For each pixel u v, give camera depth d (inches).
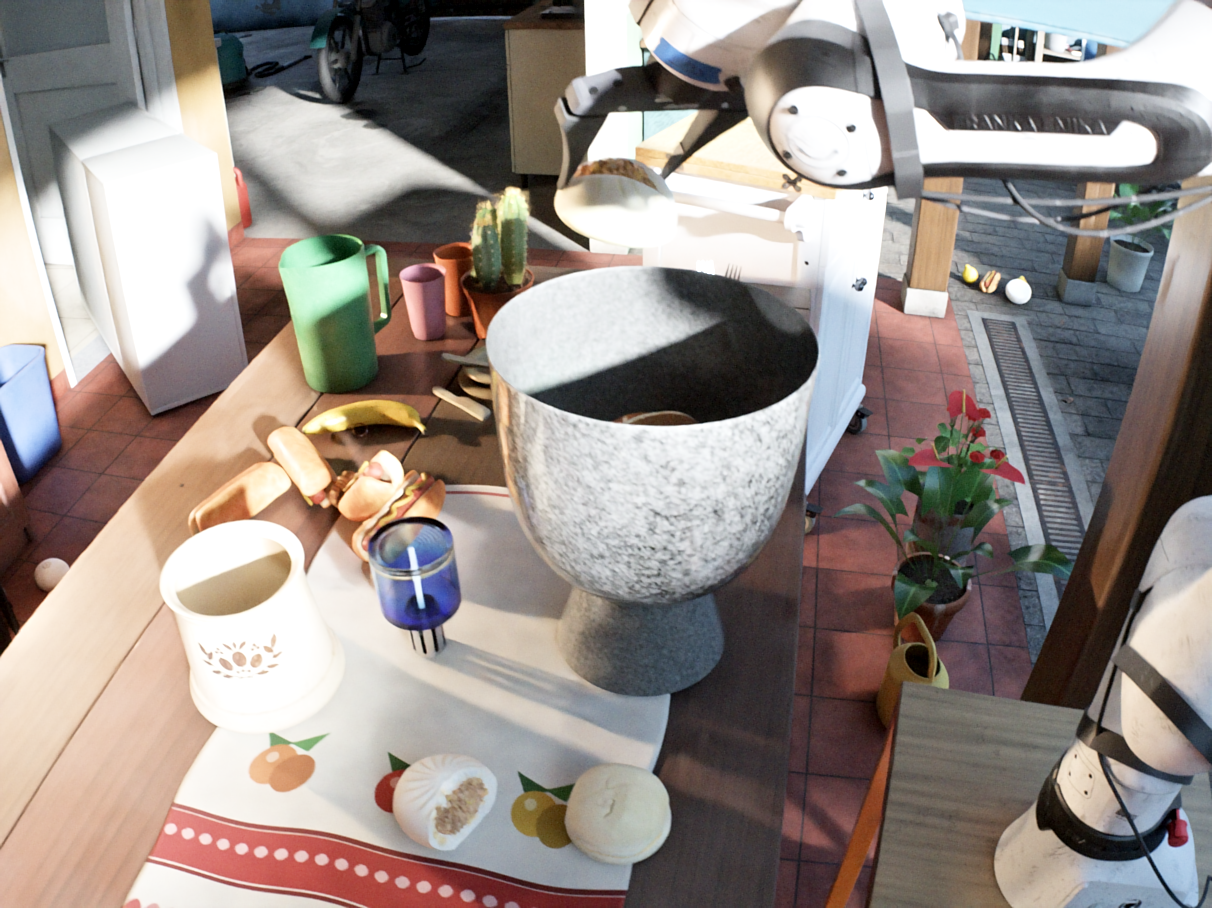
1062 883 27.31
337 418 52.80
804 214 71.57
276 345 62.32
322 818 32.68
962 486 77.60
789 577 43.04
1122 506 42.16
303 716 36.31
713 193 77.02
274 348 61.98
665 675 37.12
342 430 53.72
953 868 31.17
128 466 102.78
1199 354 34.98
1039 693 51.41
